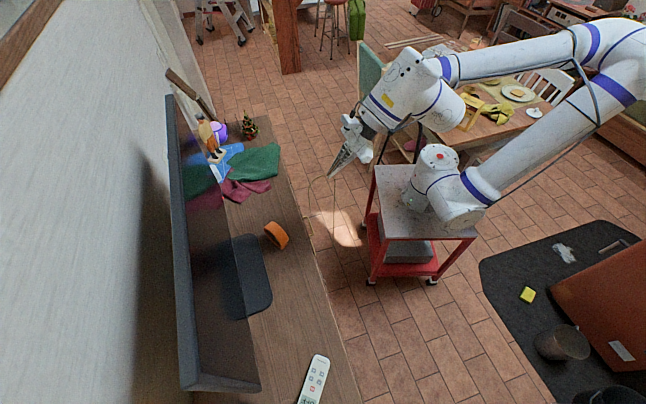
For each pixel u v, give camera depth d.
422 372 1.485
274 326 0.845
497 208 2.107
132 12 1.166
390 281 1.789
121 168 0.736
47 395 0.380
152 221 0.831
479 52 0.721
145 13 1.315
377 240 1.726
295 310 0.871
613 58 0.714
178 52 2.321
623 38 0.699
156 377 0.640
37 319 0.395
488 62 0.717
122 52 0.949
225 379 0.453
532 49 0.721
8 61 0.437
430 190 1.101
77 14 0.725
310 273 0.943
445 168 1.083
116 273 0.597
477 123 1.564
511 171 0.890
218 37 4.047
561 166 2.347
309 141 2.627
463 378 1.463
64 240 0.481
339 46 3.773
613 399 1.336
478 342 1.564
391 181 1.419
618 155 2.405
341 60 3.540
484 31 3.928
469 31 3.941
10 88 0.455
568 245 1.902
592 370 1.466
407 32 3.976
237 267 0.890
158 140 1.063
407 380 1.465
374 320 1.649
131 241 0.689
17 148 0.438
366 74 1.891
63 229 0.486
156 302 0.729
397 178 1.431
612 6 2.638
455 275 1.801
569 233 1.957
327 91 3.124
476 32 3.915
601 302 1.379
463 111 0.662
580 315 1.502
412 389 1.441
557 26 2.958
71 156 0.556
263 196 1.150
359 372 1.493
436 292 1.738
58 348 0.415
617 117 2.317
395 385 1.453
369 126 0.641
